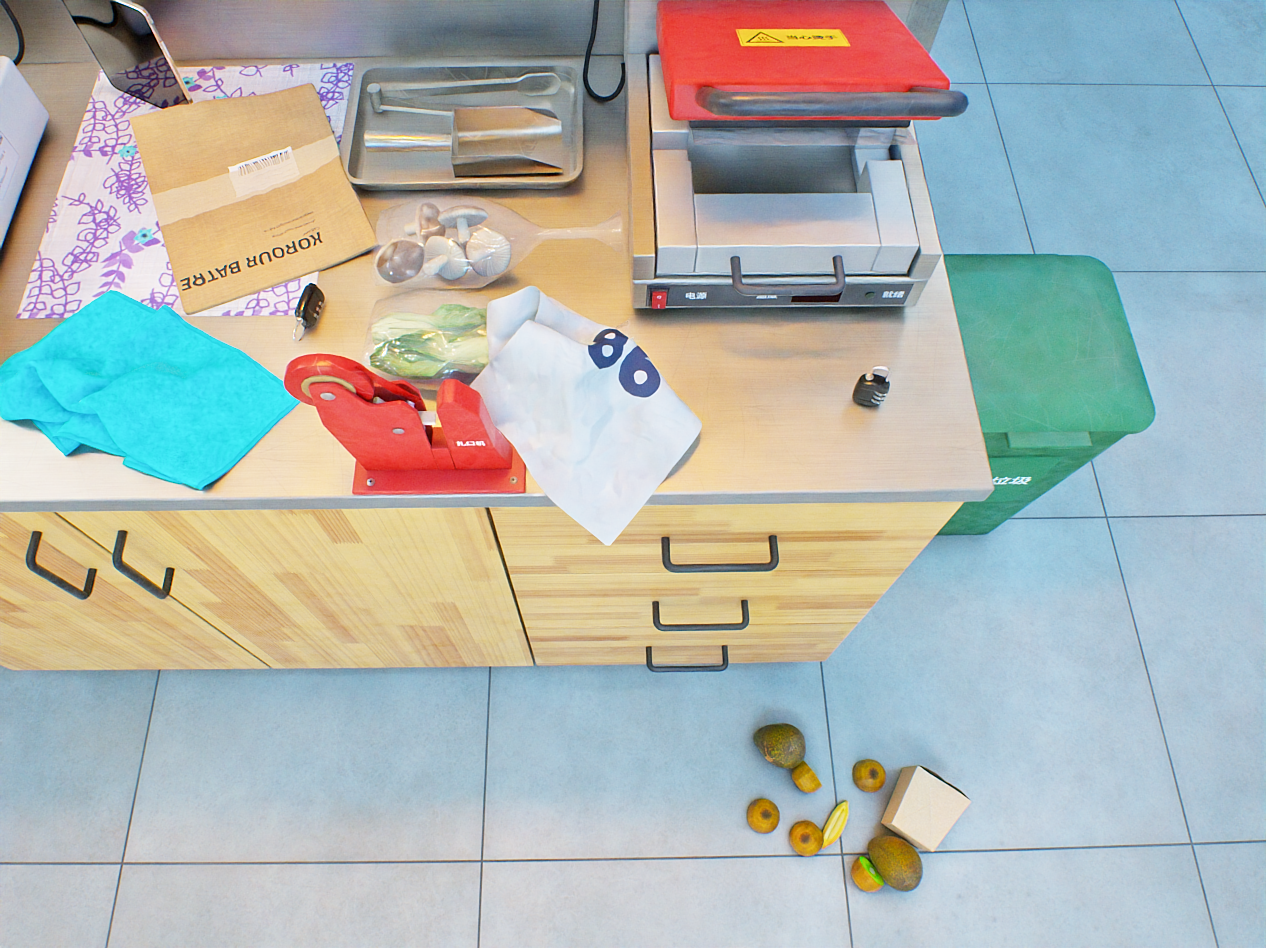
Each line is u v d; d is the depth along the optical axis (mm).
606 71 1125
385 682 1635
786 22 882
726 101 665
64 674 1636
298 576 1117
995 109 2277
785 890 1489
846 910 1476
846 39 844
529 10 1078
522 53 1133
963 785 1564
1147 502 1802
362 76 1085
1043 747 1592
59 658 1464
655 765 1576
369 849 1512
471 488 868
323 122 1075
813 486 878
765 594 1210
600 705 1620
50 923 1456
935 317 966
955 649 1669
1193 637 1681
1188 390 1918
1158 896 1486
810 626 1354
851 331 957
